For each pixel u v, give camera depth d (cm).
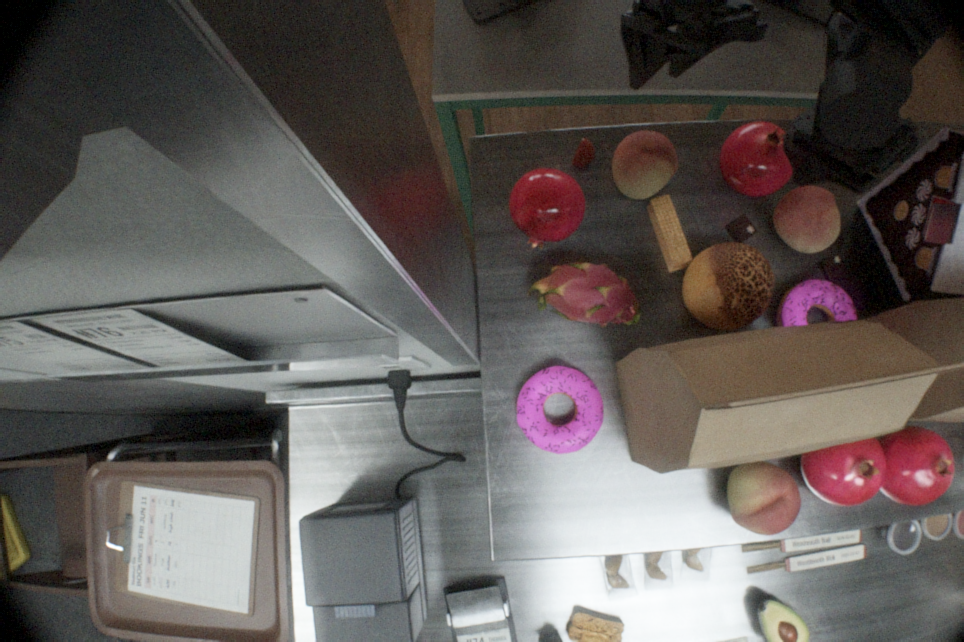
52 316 26.3
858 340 37.6
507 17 76.1
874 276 60.5
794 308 57.2
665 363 41.3
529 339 62.0
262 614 84.7
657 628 74.4
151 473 89.7
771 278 55.7
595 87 72.8
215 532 87.4
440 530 79.2
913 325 47.7
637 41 46.3
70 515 119.6
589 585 76.3
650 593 75.5
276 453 90.7
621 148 59.3
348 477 81.6
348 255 20.5
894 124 31.7
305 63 12.5
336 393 76.1
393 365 56.7
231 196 14.5
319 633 66.4
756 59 72.2
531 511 58.3
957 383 41.2
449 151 90.4
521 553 57.6
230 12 8.8
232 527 87.4
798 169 50.7
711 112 139.8
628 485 58.2
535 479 59.0
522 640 75.4
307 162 13.1
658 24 43.0
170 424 173.5
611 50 73.8
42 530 169.4
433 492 80.4
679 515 57.2
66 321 27.2
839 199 62.6
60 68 8.2
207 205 15.8
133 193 14.4
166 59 8.6
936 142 46.7
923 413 45.2
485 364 61.8
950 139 45.1
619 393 60.1
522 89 73.5
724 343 40.0
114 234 17.2
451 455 71.6
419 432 82.2
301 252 19.7
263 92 10.2
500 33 75.6
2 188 8.4
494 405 60.8
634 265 62.8
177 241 18.5
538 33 75.1
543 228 57.0
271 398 76.7
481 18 75.2
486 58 74.9
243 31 9.3
